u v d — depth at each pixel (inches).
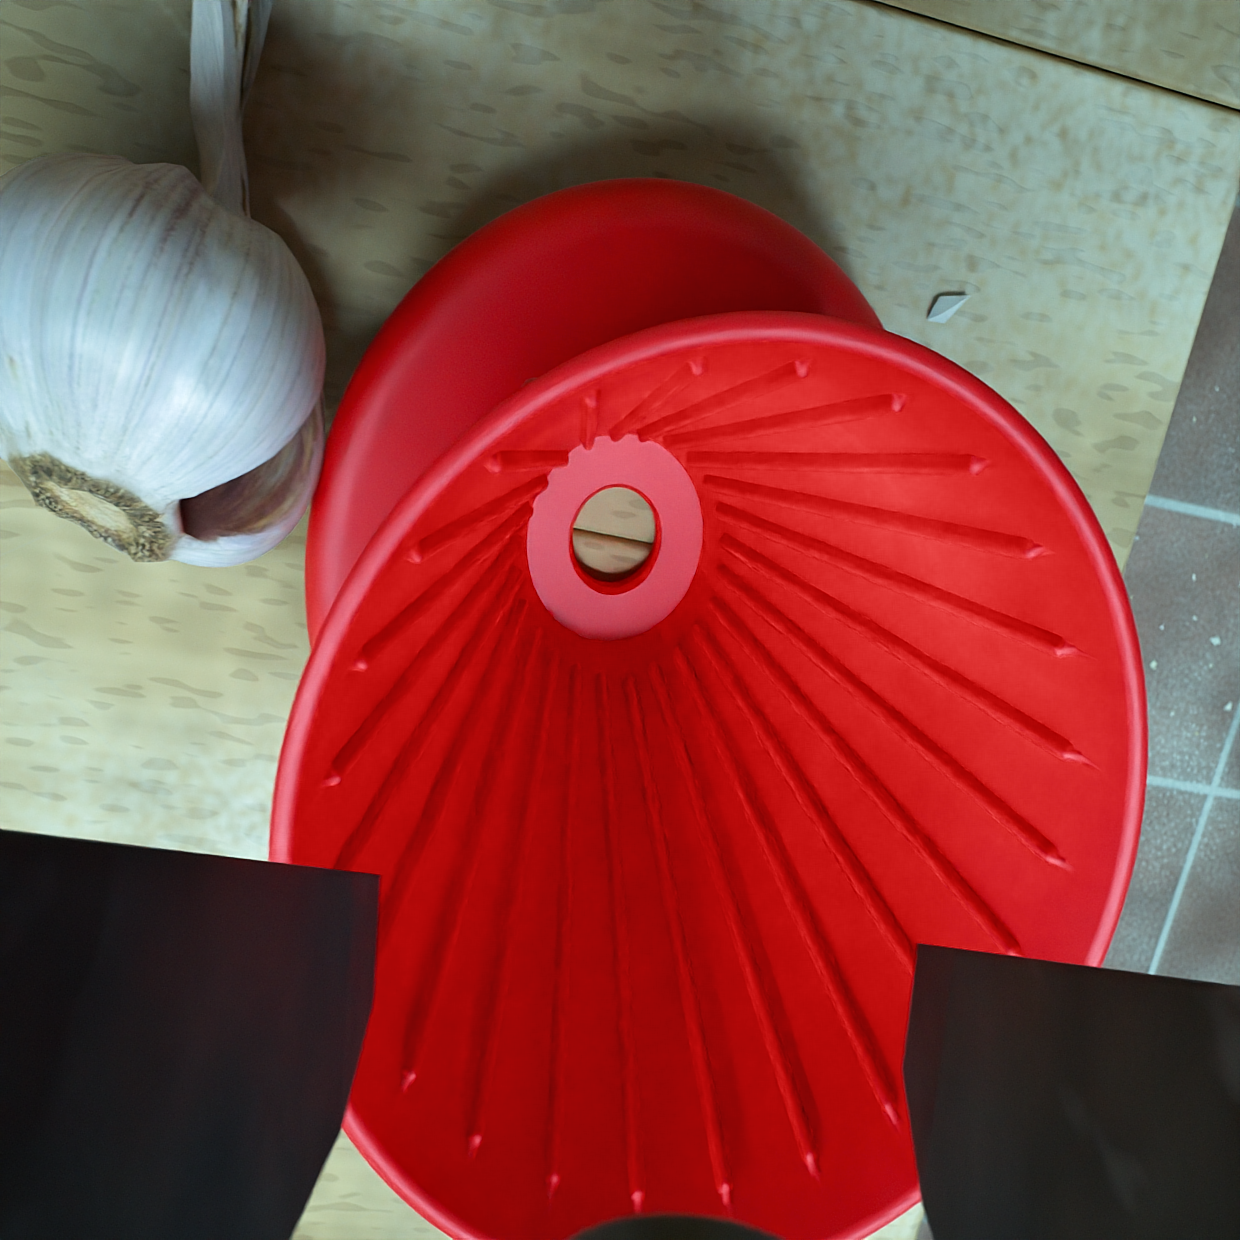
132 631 10.98
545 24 10.12
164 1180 3.99
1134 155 11.17
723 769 10.89
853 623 10.13
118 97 9.80
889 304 11.21
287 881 4.63
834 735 10.41
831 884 10.23
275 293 8.70
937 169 10.93
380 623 8.08
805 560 10.46
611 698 11.28
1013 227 11.18
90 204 8.36
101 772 11.30
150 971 3.77
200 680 11.20
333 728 7.97
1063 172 11.11
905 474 8.71
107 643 10.98
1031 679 9.01
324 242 10.33
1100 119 11.03
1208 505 53.96
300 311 8.81
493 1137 9.16
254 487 9.70
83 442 8.66
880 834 10.09
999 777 9.40
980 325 11.39
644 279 9.87
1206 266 11.56
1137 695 8.40
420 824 9.41
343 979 5.26
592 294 9.84
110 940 3.55
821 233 10.94
